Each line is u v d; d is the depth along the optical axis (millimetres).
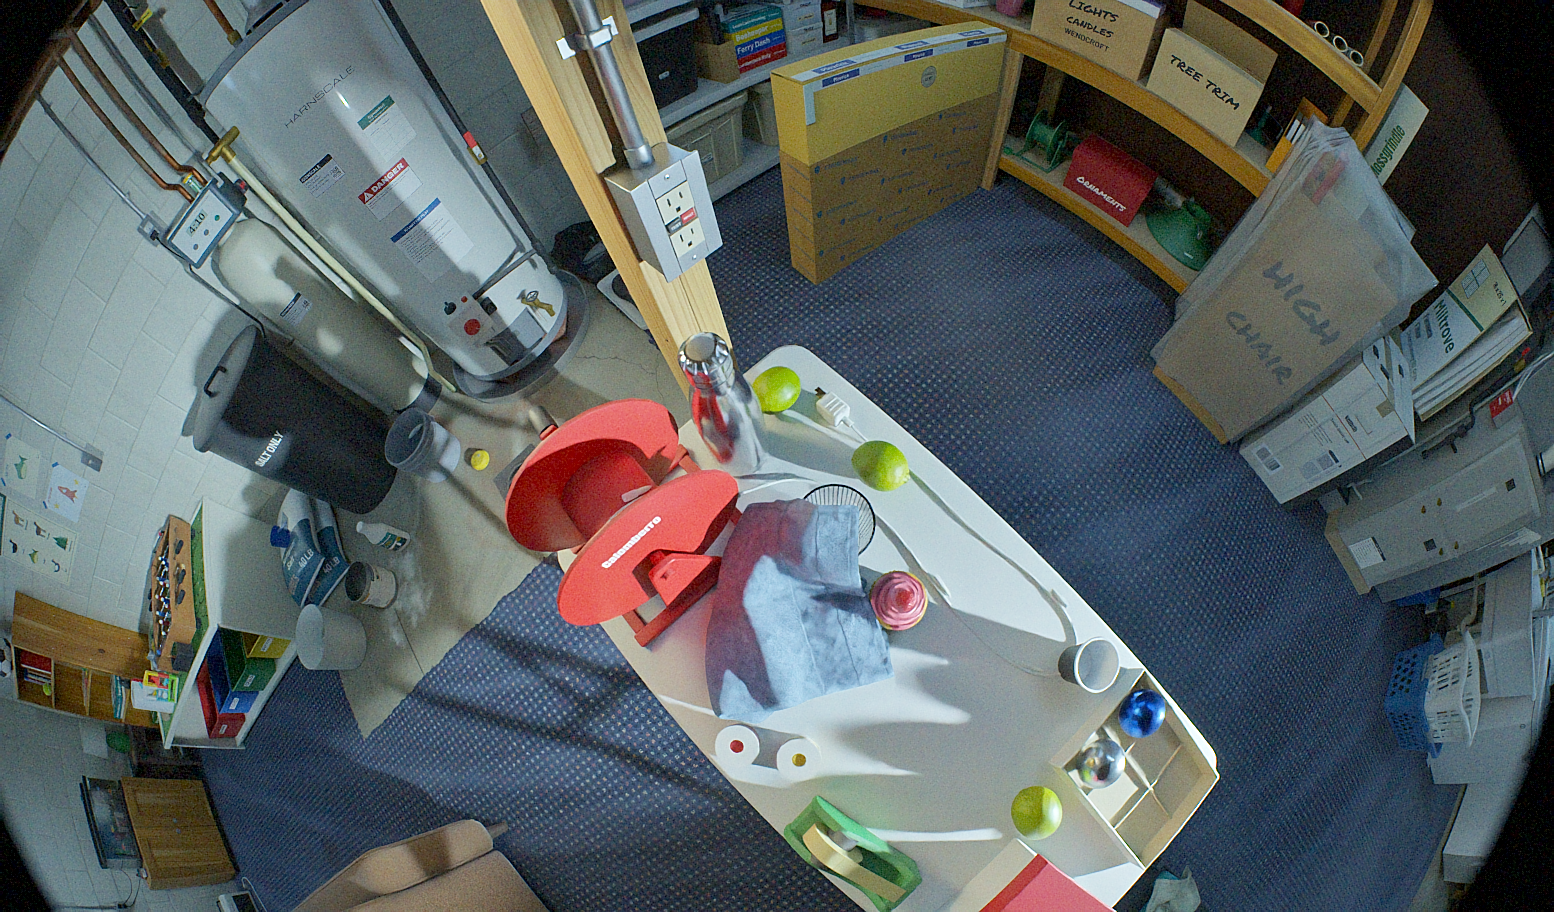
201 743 953
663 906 952
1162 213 1266
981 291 1508
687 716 493
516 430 1570
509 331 1430
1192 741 349
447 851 764
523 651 1278
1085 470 1232
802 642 480
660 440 499
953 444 1326
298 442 1117
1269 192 670
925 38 965
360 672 1317
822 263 1522
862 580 506
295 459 1127
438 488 1540
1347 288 463
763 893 946
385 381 1436
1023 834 355
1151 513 1147
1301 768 664
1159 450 1208
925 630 492
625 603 470
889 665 466
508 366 1514
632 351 1612
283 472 1112
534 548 465
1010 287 1500
